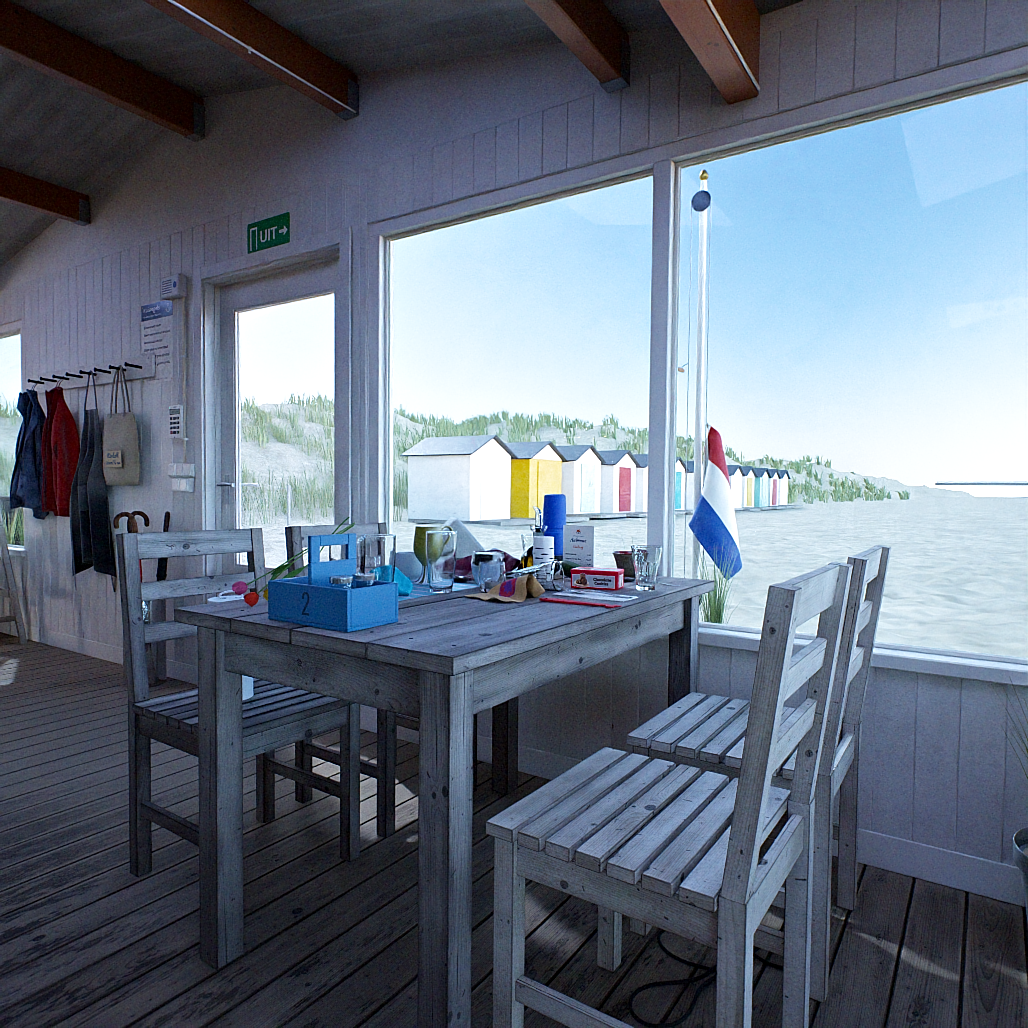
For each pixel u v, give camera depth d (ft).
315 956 5.104
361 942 5.267
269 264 10.725
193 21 7.767
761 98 6.772
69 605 14.512
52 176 13.145
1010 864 5.857
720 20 5.737
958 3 5.890
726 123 6.961
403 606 5.102
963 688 6.005
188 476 11.903
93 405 13.767
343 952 5.151
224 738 4.932
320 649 4.098
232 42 8.126
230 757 4.975
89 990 4.733
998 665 5.866
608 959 4.975
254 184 10.931
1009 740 5.275
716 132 7.063
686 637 6.645
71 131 12.024
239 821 5.051
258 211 10.888
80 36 10.144
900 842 6.279
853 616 4.516
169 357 12.293
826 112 6.507
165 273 12.302
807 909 4.221
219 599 6.145
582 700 8.023
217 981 4.835
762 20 6.752
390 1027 4.439
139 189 12.683
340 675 4.263
